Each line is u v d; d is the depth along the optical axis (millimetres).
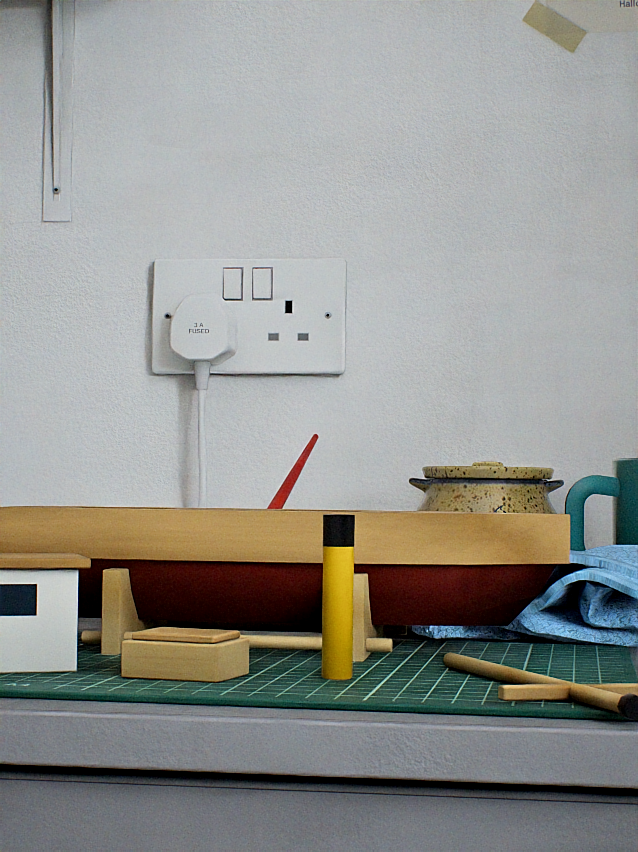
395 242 1112
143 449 1132
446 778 478
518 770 475
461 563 646
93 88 1148
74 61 1151
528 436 1094
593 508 1085
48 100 1150
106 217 1143
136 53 1145
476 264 1104
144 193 1140
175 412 1130
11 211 1153
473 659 589
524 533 658
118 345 1138
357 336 1113
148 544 653
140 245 1138
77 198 1146
